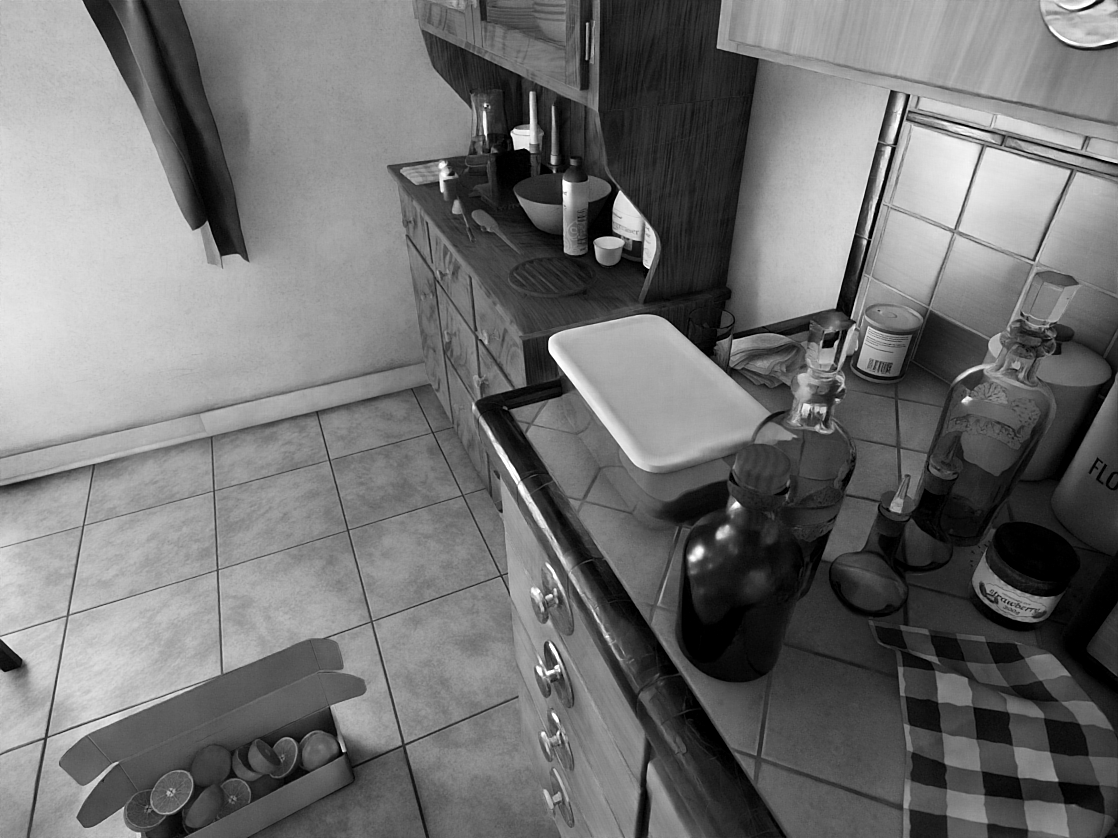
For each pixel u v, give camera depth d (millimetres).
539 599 786
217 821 1247
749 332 1059
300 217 2095
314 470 2185
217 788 1260
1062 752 513
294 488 2116
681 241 1271
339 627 1700
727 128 1184
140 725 1196
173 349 2142
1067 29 443
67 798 1375
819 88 1043
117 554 1898
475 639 1671
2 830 1329
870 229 1004
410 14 1935
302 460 2226
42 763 1434
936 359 959
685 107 1129
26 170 1756
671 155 1165
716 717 554
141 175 1865
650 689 568
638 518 738
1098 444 676
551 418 886
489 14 1564
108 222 1891
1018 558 589
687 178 1203
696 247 1294
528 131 1876
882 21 568
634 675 582
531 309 1295
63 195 1816
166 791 1243
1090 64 440
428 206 1762
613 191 1696
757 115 1181
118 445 2228
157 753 1250
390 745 1458
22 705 1537
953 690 546
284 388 2368
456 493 2097
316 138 1999
